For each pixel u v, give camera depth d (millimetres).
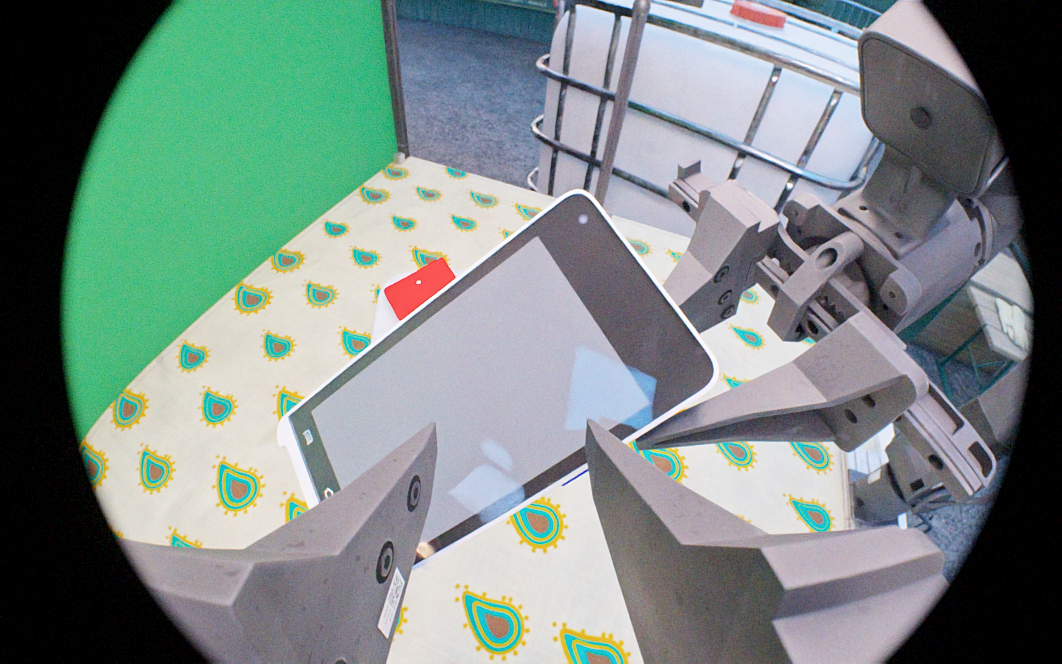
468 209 834
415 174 902
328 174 753
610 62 1116
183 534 391
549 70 1237
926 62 84
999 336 1409
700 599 61
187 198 509
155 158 446
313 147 695
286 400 517
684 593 66
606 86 1172
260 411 502
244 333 577
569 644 378
